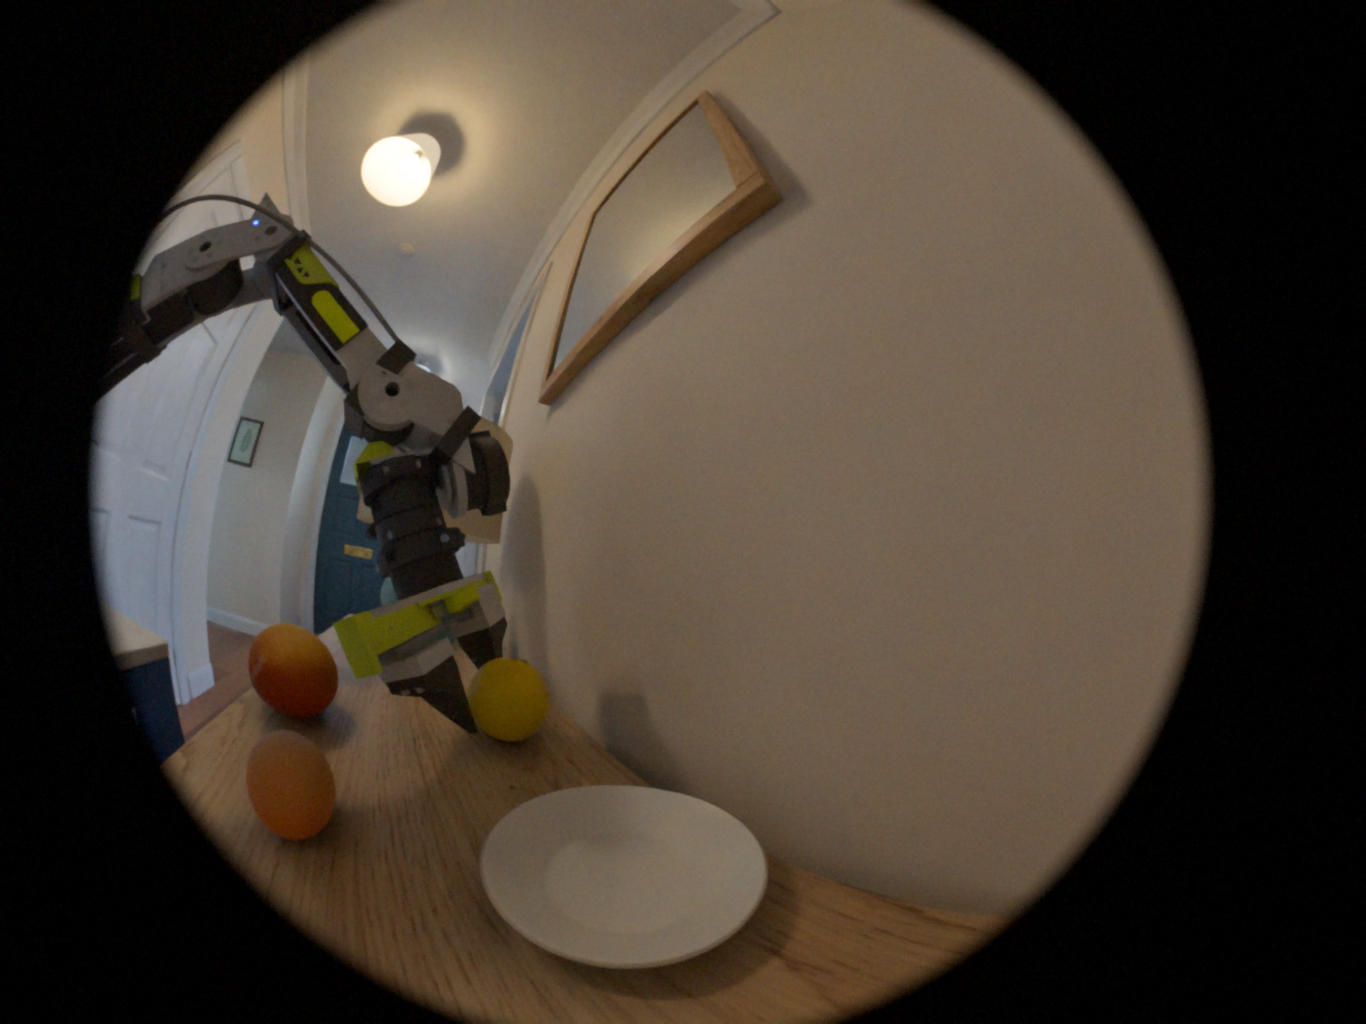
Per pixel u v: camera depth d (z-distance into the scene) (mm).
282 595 1372
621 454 287
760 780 118
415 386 192
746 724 136
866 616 107
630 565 245
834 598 120
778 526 151
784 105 169
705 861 77
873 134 99
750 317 187
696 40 323
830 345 139
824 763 98
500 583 603
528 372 769
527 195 965
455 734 175
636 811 111
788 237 166
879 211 110
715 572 178
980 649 66
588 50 359
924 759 66
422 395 196
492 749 169
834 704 106
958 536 83
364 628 115
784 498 151
